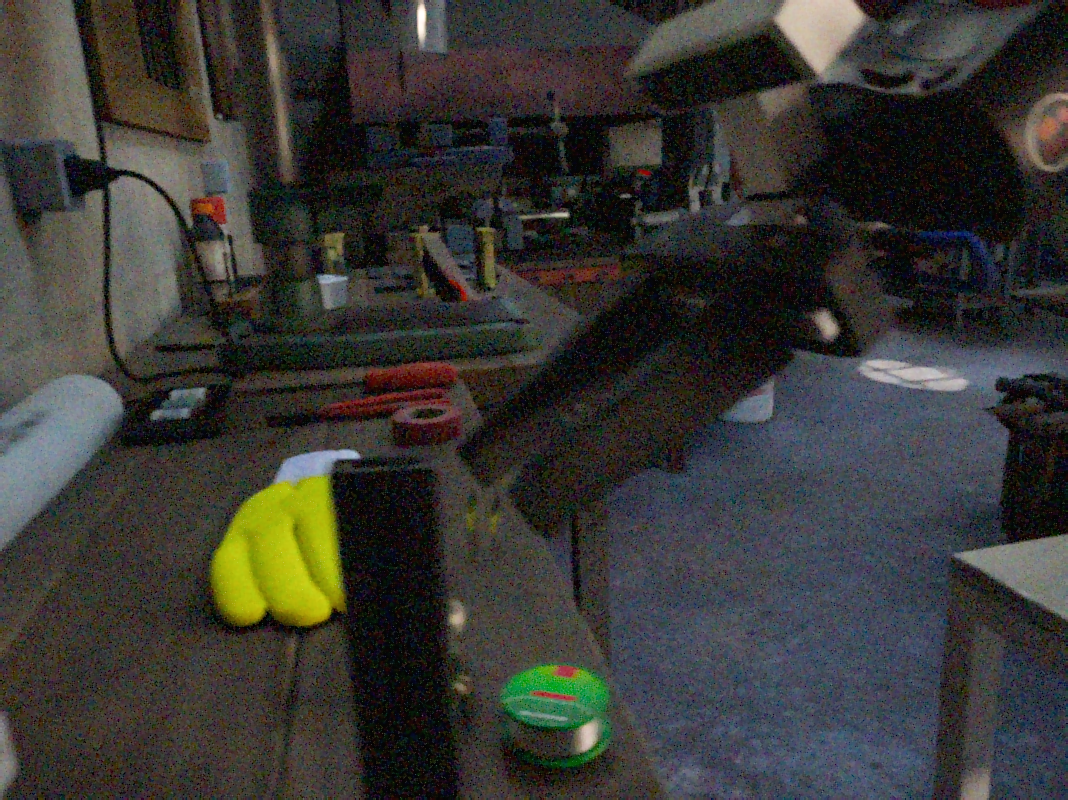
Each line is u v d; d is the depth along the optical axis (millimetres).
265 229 1072
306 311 1110
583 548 1151
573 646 414
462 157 1088
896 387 4113
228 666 413
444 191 6592
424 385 909
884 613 2107
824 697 1793
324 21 3444
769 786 1549
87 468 715
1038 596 585
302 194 1075
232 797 326
